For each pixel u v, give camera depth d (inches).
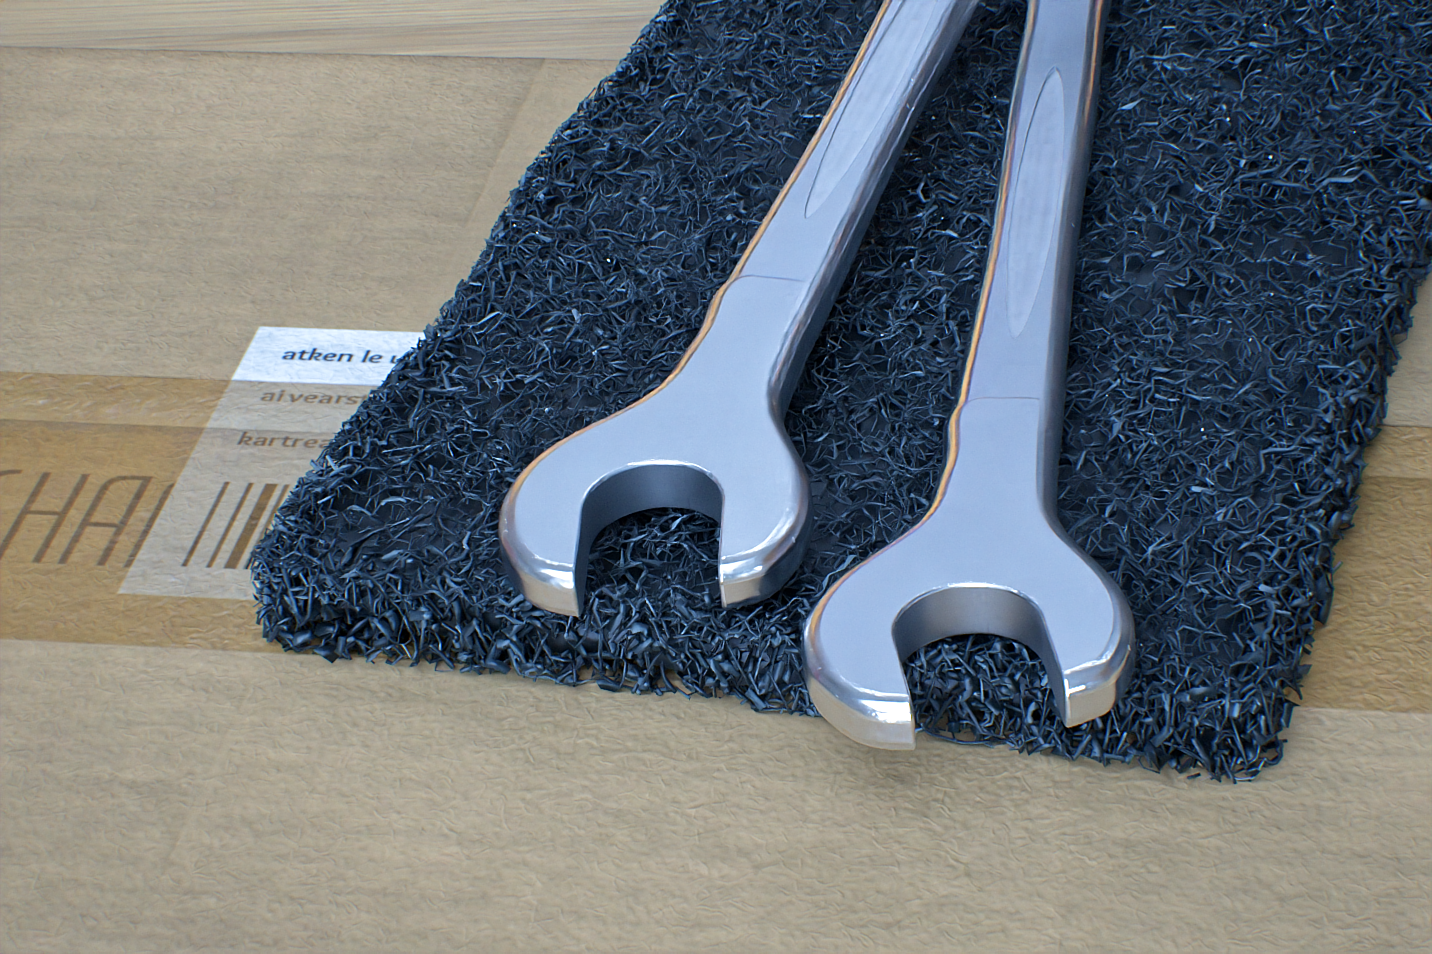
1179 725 13.06
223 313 16.37
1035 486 13.70
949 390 14.80
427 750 13.69
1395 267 15.53
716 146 16.53
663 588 13.92
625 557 13.96
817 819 13.21
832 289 14.93
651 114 16.88
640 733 13.69
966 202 15.99
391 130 17.67
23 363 16.14
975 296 15.55
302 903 13.02
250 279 16.60
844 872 12.96
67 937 12.95
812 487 14.37
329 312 16.32
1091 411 14.64
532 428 14.79
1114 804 13.16
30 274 16.77
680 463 13.97
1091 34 16.69
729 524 13.64
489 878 13.06
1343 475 14.30
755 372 14.37
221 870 13.20
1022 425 14.05
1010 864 12.93
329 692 14.02
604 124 16.83
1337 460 14.20
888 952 12.60
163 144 17.70
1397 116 16.35
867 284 15.60
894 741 12.76
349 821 13.38
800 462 13.93
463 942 12.79
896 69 16.08
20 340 16.30
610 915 12.85
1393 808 13.04
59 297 16.58
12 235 17.08
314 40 18.84
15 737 13.92
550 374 15.15
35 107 18.11
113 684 14.16
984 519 13.56
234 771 13.66
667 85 17.26
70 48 18.61
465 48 18.66
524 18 18.89
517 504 13.86
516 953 12.72
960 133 16.47
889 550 13.45
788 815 13.24
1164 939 12.56
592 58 18.47
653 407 14.26
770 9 17.78
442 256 16.66
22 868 13.28
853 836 13.12
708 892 12.92
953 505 13.65
